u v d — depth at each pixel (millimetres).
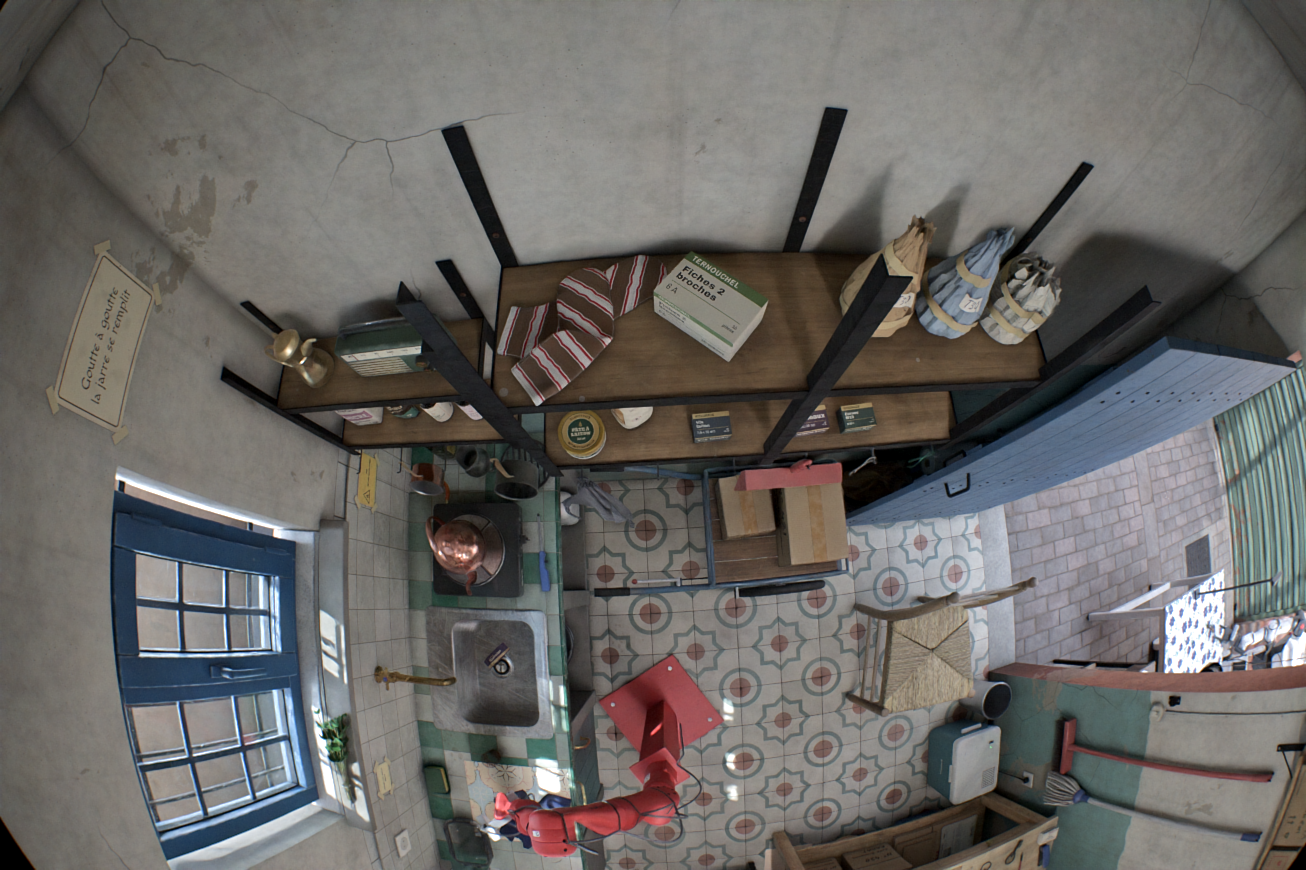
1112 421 865
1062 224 714
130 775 286
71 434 365
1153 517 2381
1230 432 2380
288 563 1018
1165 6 216
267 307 838
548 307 804
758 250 850
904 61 460
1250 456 2096
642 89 523
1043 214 691
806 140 605
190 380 677
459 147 570
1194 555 2254
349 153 539
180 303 636
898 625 1854
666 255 843
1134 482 2472
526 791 1337
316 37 355
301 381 955
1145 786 816
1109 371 683
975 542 2410
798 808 1991
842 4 396
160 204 480
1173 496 2419
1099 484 2482
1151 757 857
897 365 779
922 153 608
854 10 401
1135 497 2438
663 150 624
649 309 810
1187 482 2445
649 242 818
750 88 524
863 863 1561
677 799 1076
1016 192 656
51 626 246
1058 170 586
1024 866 1117
